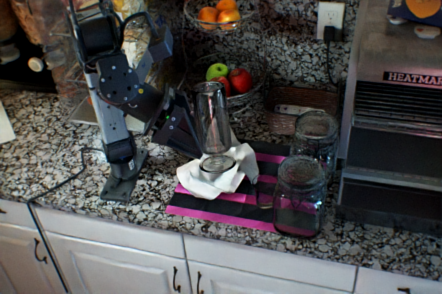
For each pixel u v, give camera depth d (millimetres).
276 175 1336
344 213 1198
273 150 1406
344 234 1183
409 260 1120
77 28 844
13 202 1415
